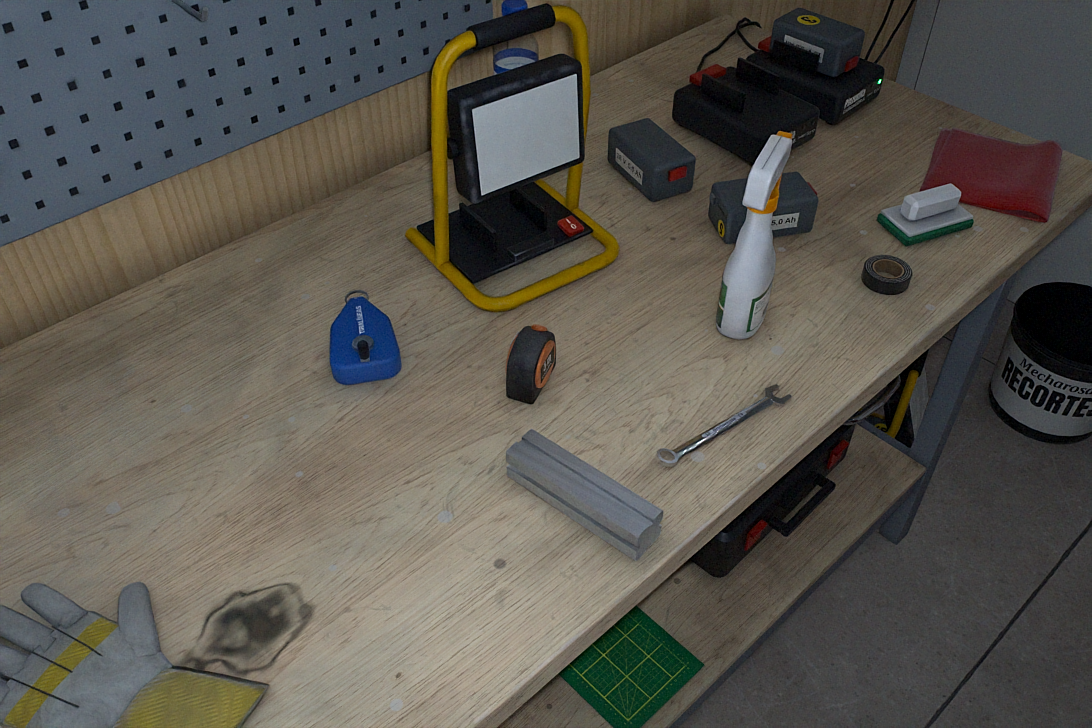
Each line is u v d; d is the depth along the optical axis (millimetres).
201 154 1167
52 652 818
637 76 1591
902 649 1809
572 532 928
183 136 1138
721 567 1602
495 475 979
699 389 1068
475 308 1167
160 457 996
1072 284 2186
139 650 818
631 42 1657
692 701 1478
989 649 1809
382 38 1265
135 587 868
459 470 984
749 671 1776
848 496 1760
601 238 1248
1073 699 1738
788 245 1259
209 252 1273
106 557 907
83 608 867
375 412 1042
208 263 1229
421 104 1399
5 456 996
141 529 930
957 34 2300
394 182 1364
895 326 1144
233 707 786
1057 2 2102
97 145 1071
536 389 1043
